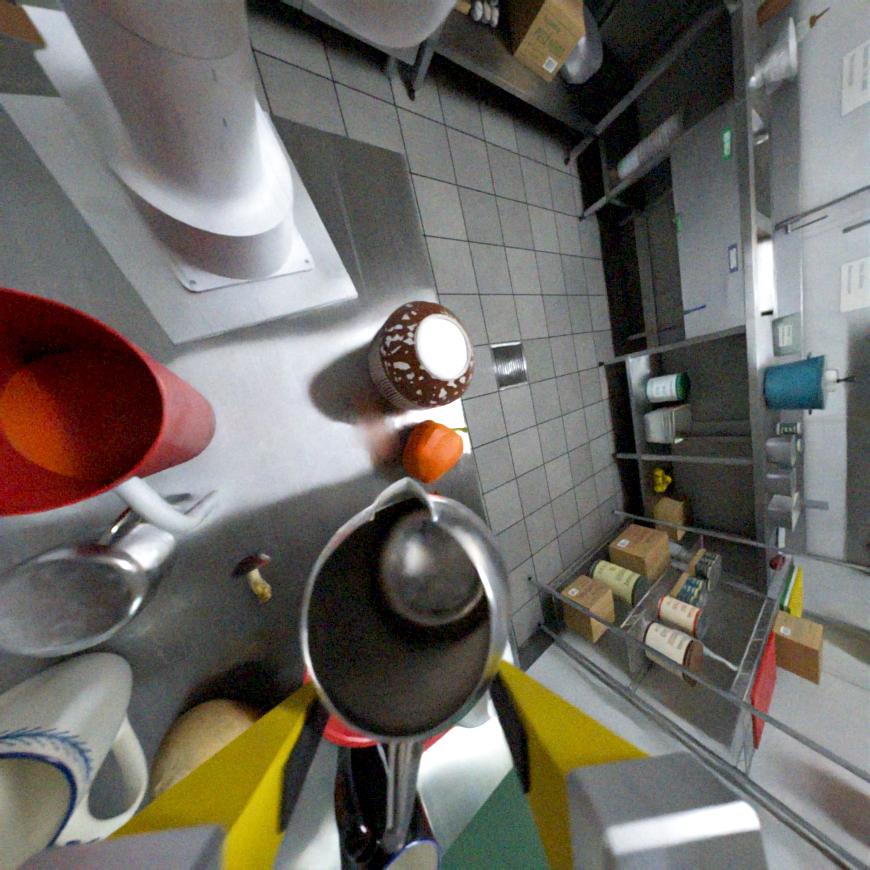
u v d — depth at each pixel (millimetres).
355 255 346
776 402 1577
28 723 164
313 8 961
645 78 1523
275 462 303
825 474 1829
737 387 2061
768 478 1677
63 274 222
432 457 331
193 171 182
